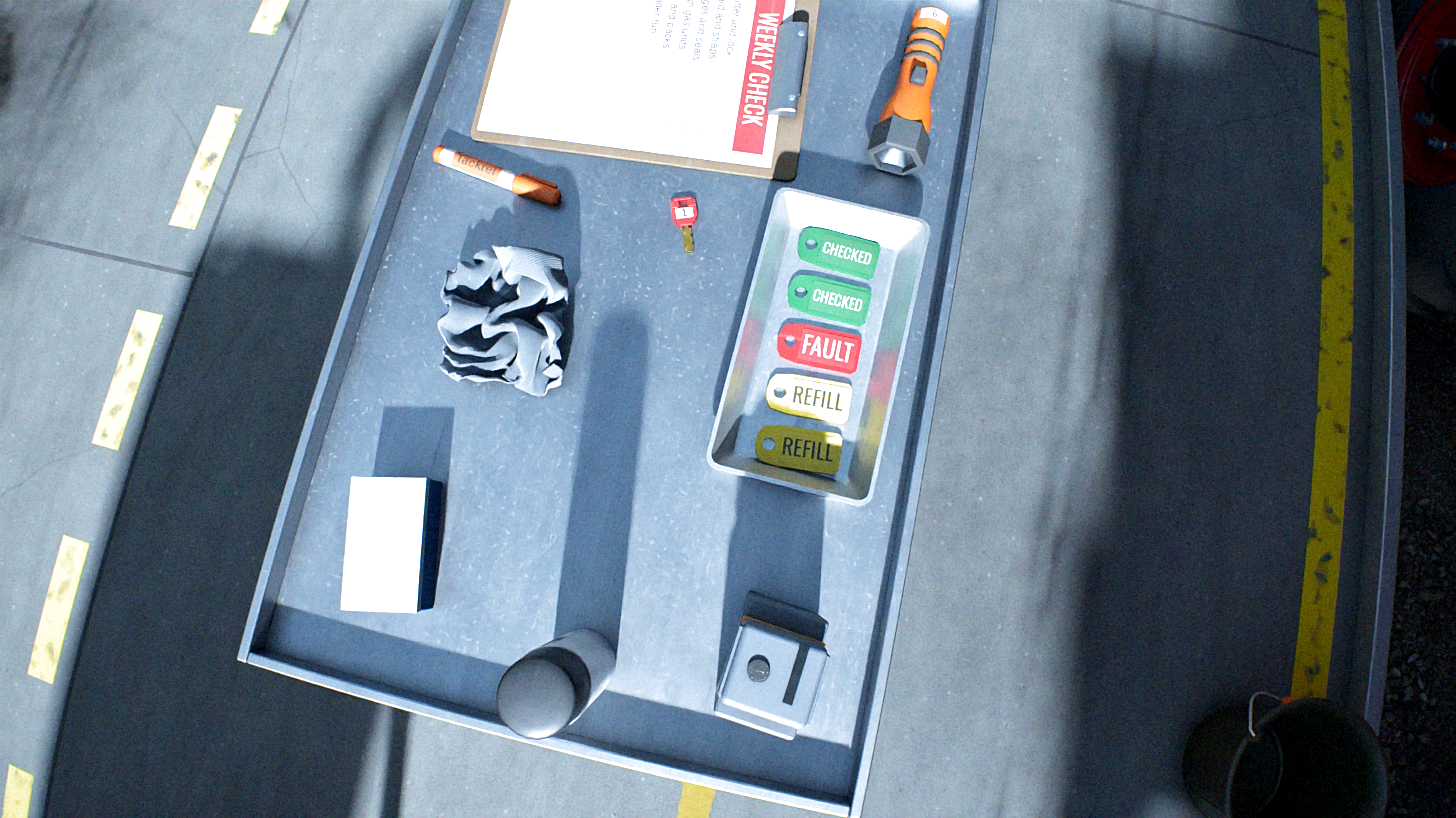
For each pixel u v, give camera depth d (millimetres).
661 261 741
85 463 1551
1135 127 1704
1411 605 1952
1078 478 1541
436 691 659
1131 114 1711
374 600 638
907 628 1482
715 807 1416
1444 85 1694
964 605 1491
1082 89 1724
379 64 1743
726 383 680
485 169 743
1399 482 1474
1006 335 1603
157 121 1720
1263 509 1525
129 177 1690
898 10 798
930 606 1491
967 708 1451
